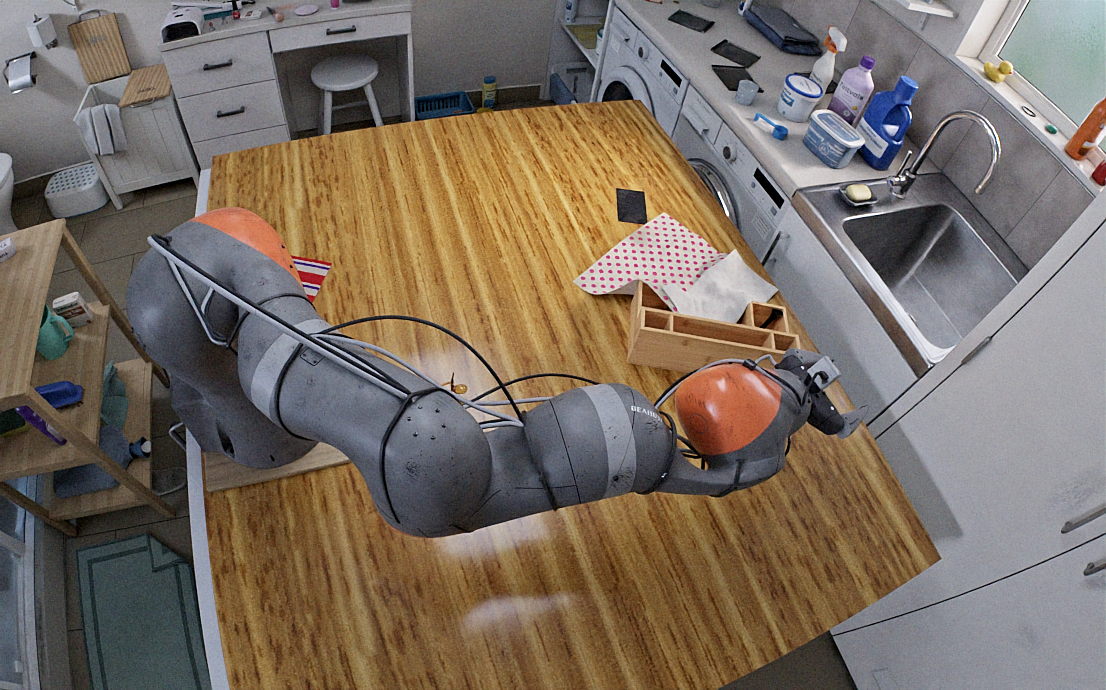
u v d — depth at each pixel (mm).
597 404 639
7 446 1074
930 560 994
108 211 2181
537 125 1637
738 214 1727
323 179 1391
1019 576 931
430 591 866
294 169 1401
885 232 1492
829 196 1402
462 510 570
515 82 2906
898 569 978
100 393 1226
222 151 2123
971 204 1521
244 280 650
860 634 1437
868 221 1411
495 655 820
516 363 1149
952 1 1382
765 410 683
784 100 1573
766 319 1261
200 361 685
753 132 1521
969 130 1463
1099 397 751
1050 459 856
